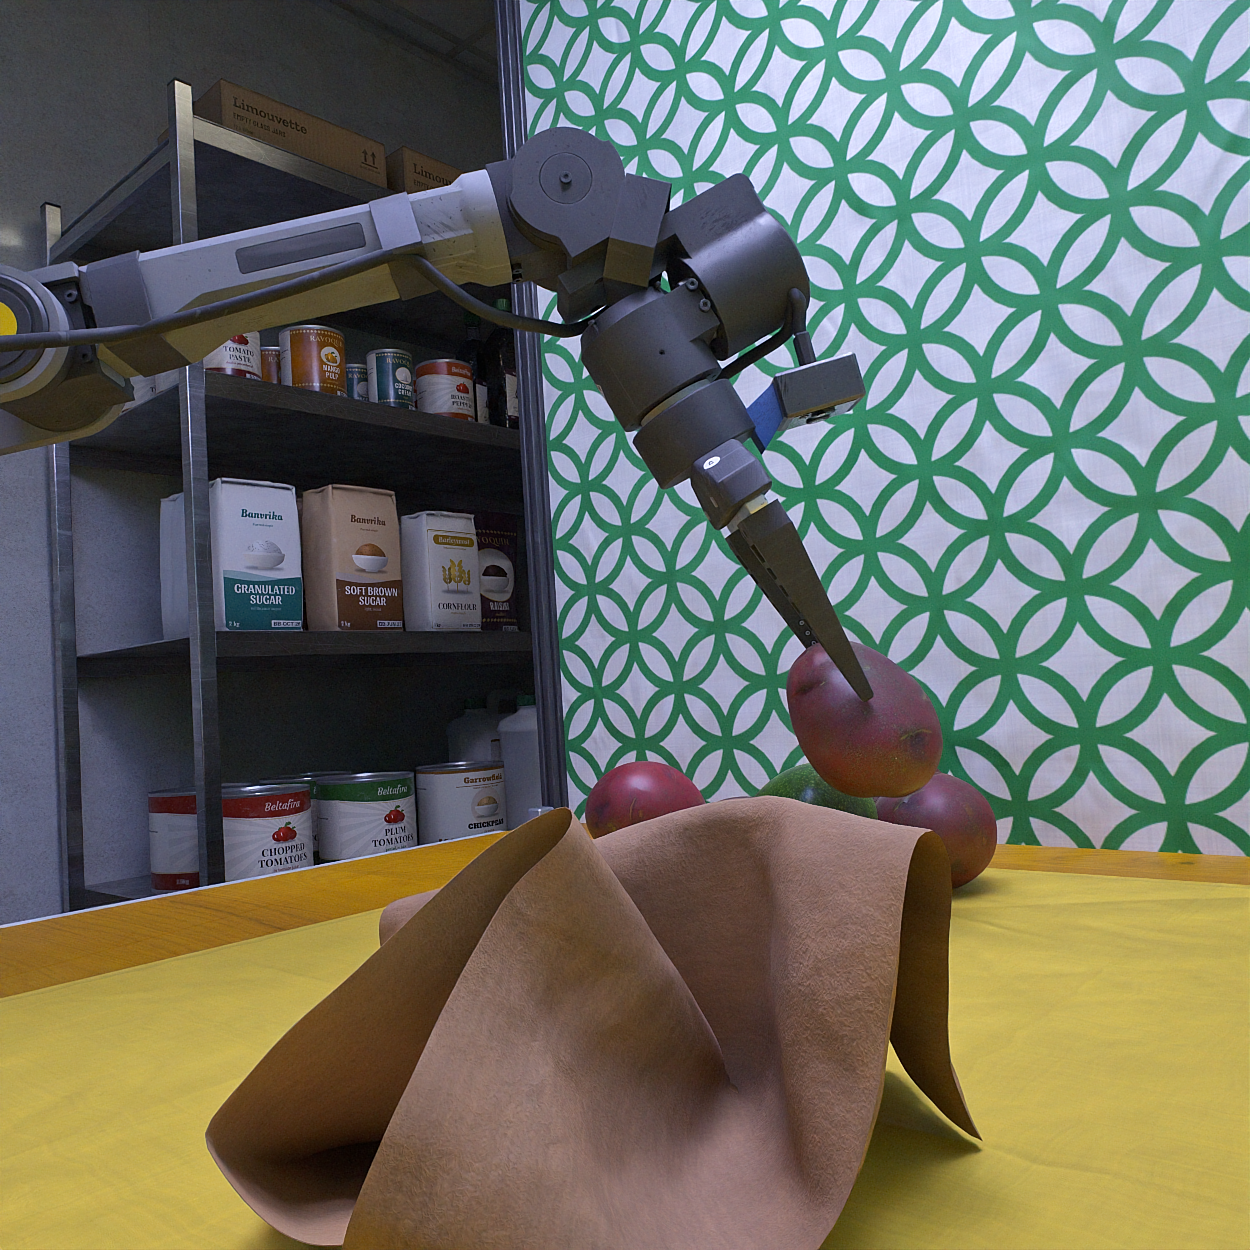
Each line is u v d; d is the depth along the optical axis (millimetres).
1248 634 645
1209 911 512
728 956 316
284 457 1932
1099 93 704
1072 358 716
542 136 503
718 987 319
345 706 2154
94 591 1801
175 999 474
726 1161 274
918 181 791
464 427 1762
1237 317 649
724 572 913
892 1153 276
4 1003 486
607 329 510
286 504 1552
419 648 1653
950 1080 271
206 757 1376
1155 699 681
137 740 1834
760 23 887
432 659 2281
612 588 1002
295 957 540
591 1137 244
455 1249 208
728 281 512
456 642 1709
